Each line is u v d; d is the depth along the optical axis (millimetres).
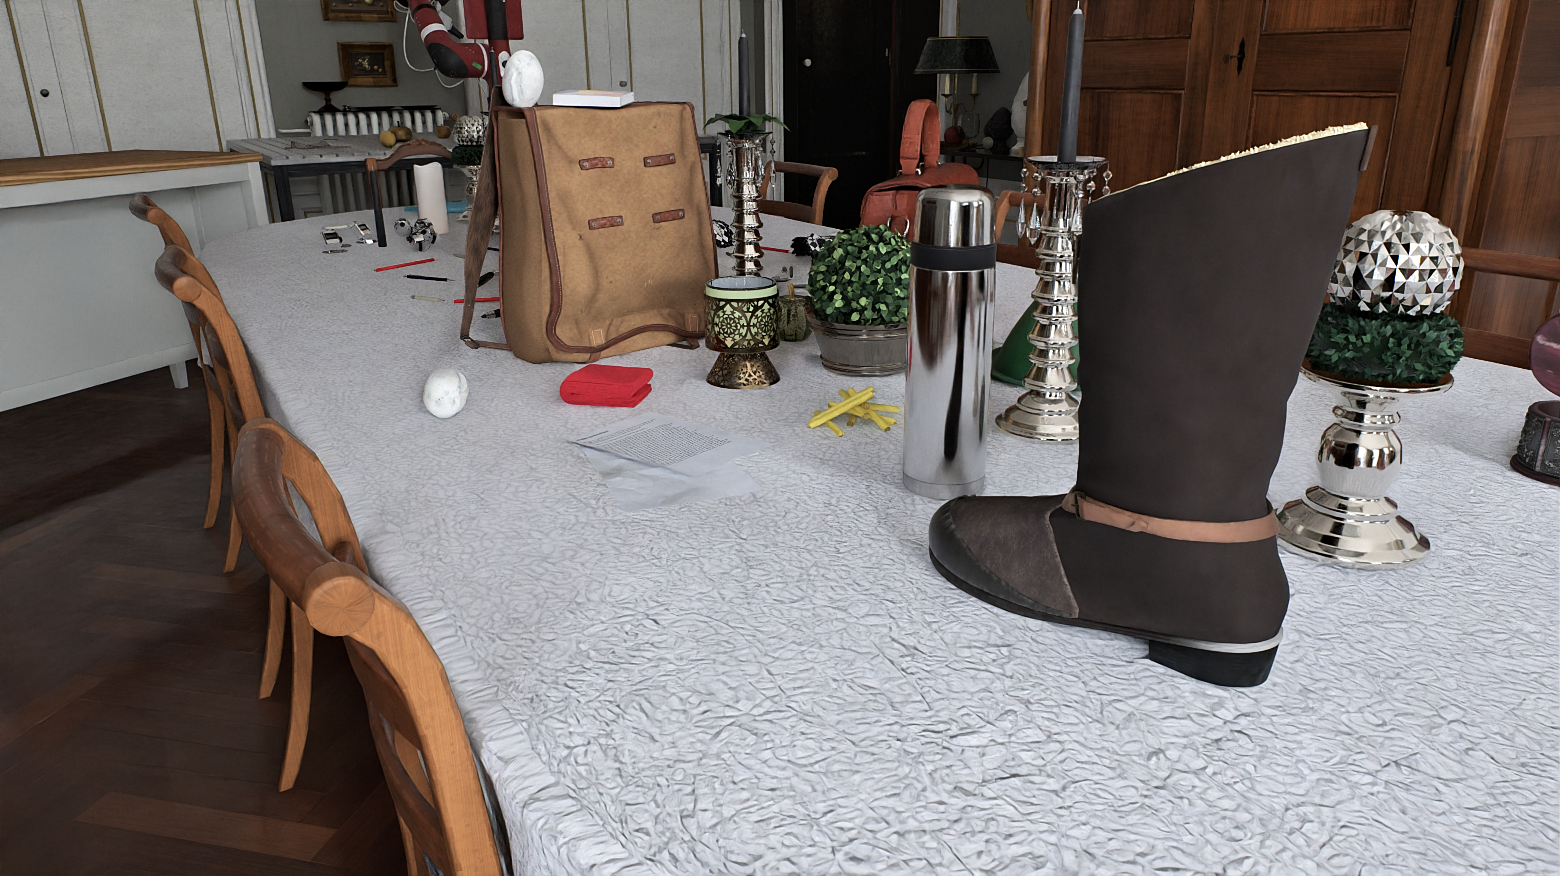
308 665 1754
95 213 3439
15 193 2926
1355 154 640
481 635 822
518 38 4331
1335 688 748
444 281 2243
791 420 1332
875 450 1224
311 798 1775
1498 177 2678
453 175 5761
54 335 3364
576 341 1570
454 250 2631
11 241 3212
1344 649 798
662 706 730
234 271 2357
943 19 5015
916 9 7079
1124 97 3520
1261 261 658
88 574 2581
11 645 2262
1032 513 838
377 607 617
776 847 598
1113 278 716
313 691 2083
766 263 2416
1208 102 3227
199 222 3768
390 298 2078
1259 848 596
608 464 1186
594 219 1545
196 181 3429
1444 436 1251
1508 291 2872
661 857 593
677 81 6321
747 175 1781
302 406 1398
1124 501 733
